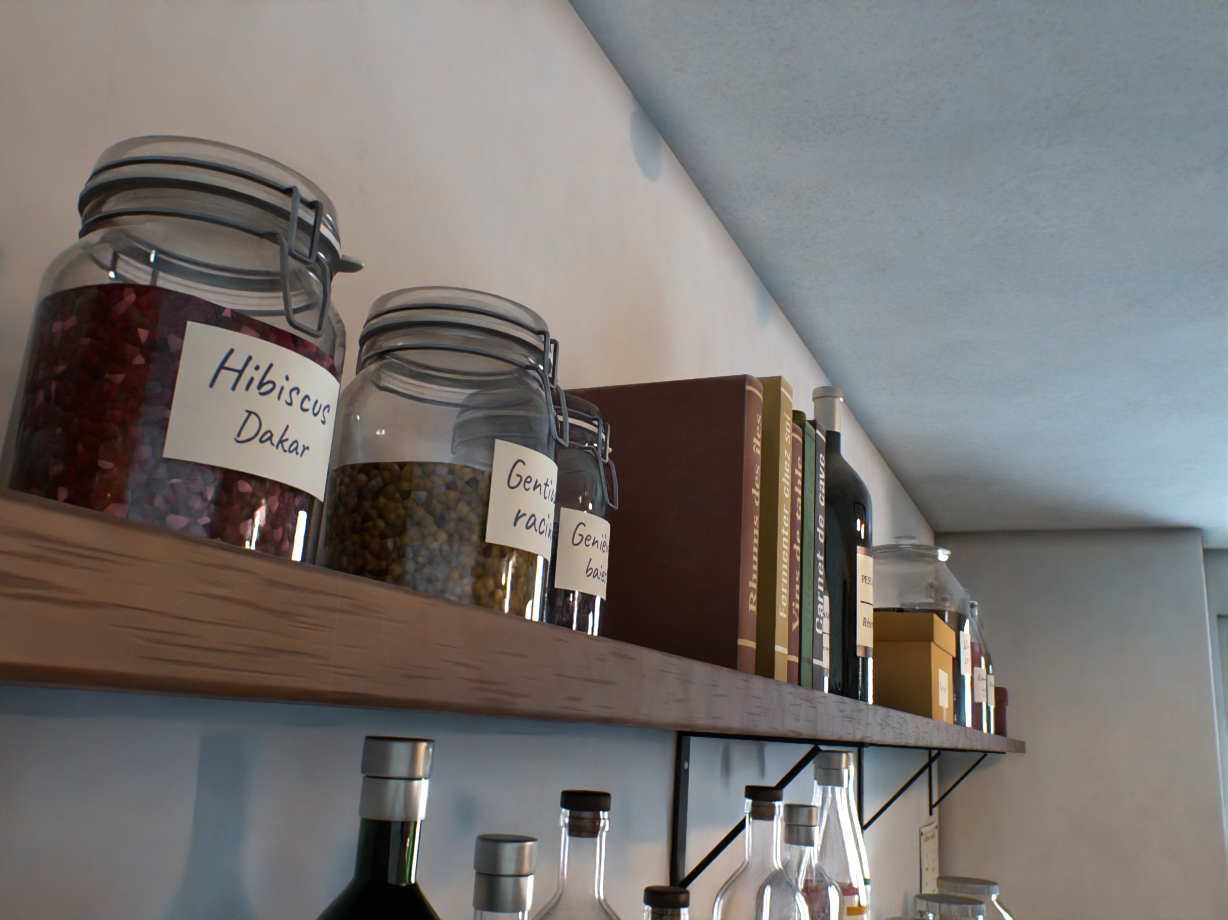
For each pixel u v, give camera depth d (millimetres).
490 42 721
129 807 420
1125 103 927
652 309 979
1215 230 1136
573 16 849
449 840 628
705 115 985
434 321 404
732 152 1045
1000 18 829
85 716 404
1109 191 1072
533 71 779
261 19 513
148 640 171
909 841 2201
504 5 742
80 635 159
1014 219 1140
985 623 2715
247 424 295
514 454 397
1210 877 2372
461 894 637
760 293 1330
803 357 1530
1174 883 2397
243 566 191
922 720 972
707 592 637
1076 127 967
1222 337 1419
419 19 641
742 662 620
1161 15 815
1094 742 2540
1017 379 1628
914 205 1124
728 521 644
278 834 496
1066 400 1710
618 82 930
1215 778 2418
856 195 1112
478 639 264
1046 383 1637
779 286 1348
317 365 320
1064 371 1581
